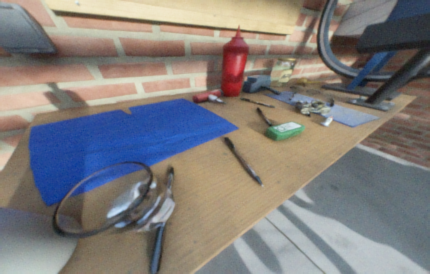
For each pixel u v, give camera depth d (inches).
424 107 45.85
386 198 40.65
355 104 18.20
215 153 9.39
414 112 47.86
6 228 3.27
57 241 4.26
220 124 12.73
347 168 50.57
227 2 15.31
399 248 30.41
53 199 6.30
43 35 9.90
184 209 6.13
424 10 6.80
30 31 9.38
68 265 4.51
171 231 5.40
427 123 46.91
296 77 34.97
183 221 5.71
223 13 15.86
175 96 19.67
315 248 30.07
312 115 15.12
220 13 15.71
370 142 61.21
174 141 10.31
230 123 12.94
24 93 12.78
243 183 7.37
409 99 21.00
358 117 14.77
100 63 14.05
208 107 16.42
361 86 25.34
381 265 27.94
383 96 16.87
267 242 30.78
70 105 15.19
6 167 7.94
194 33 16.37
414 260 28.72
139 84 17.26
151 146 9.74
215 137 10.89
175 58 17.31
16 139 14.75
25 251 3.46
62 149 9.26
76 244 4.88
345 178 46.62
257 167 8.38
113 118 13.26
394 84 15.72
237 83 18.44
